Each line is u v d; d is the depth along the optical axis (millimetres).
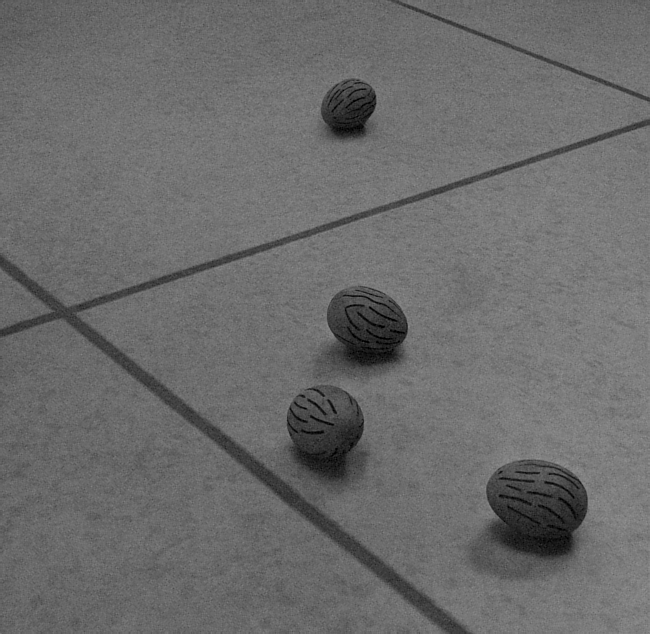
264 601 318
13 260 458
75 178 516
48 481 355
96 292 441
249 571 327
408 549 336
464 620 315
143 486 354
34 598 316
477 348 419
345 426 352
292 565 329
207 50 645
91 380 397
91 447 368
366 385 399
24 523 340
